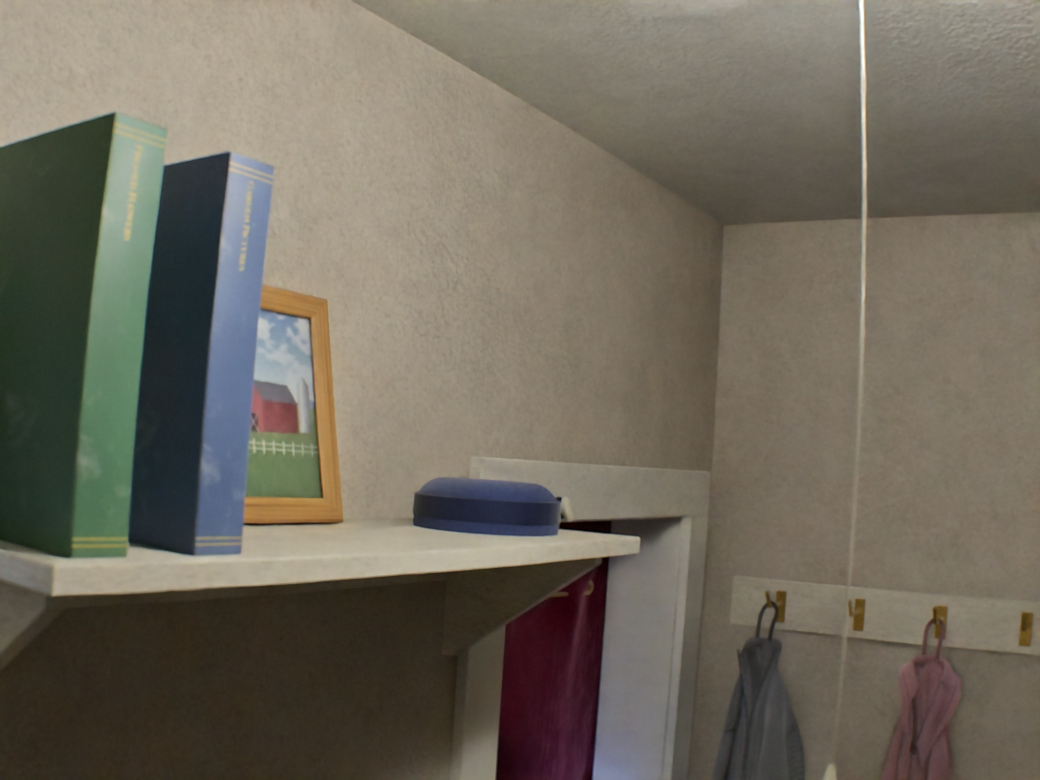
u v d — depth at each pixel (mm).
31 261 667
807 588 2013
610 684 2082
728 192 1944
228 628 1049
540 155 1566
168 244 745
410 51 1292
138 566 627
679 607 2025
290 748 1124
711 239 2154
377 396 1254
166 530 714
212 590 1006
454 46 1324
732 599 2096
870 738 1922
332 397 1122
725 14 1162
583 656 2083
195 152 1003
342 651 1201
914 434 1947
